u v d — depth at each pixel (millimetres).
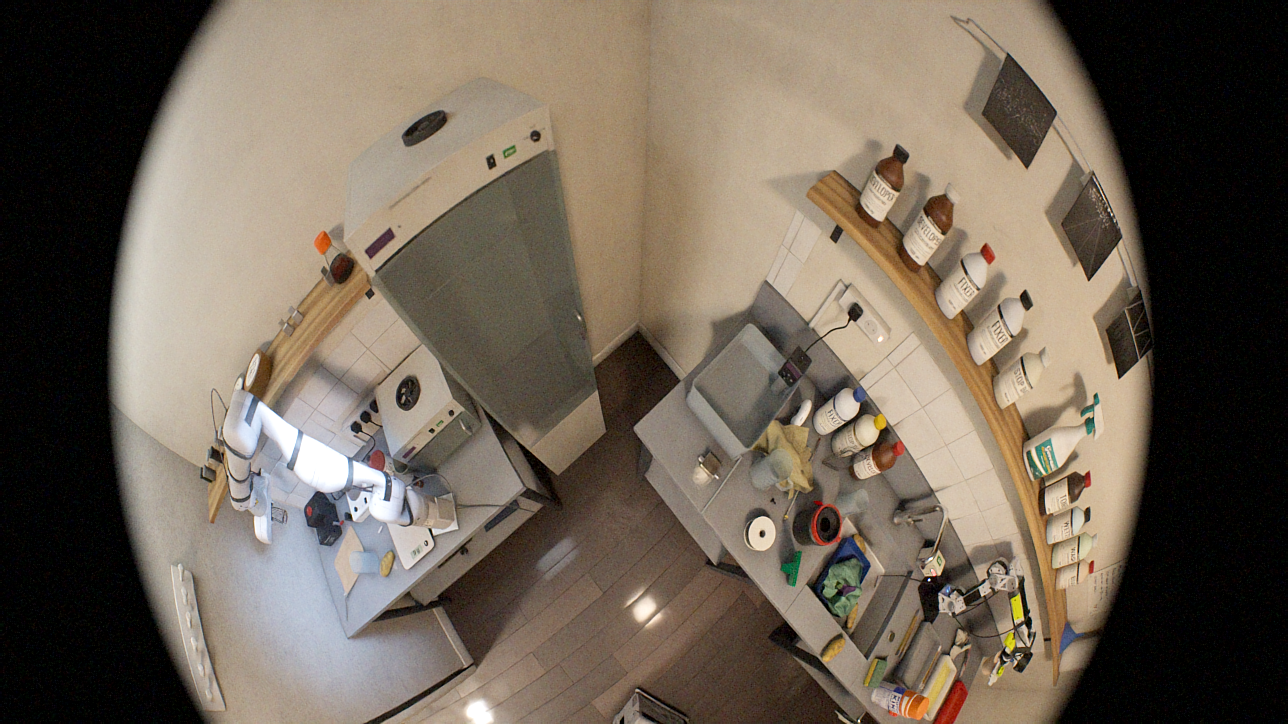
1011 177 181
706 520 831
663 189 1153
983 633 415
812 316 887
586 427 1553
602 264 1408
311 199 376
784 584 740
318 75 224
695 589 1489
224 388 299
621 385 1975
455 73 472
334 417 736
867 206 463
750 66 568
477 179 412
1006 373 297
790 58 474
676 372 1980
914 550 724
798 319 921
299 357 409
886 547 805
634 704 1101
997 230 263
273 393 371
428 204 374
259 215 266
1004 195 215
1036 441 228
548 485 1719
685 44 655
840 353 852
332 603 637
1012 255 246
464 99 457
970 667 397
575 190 1007
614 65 734
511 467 921
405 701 638
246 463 237
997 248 279
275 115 187
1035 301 215
